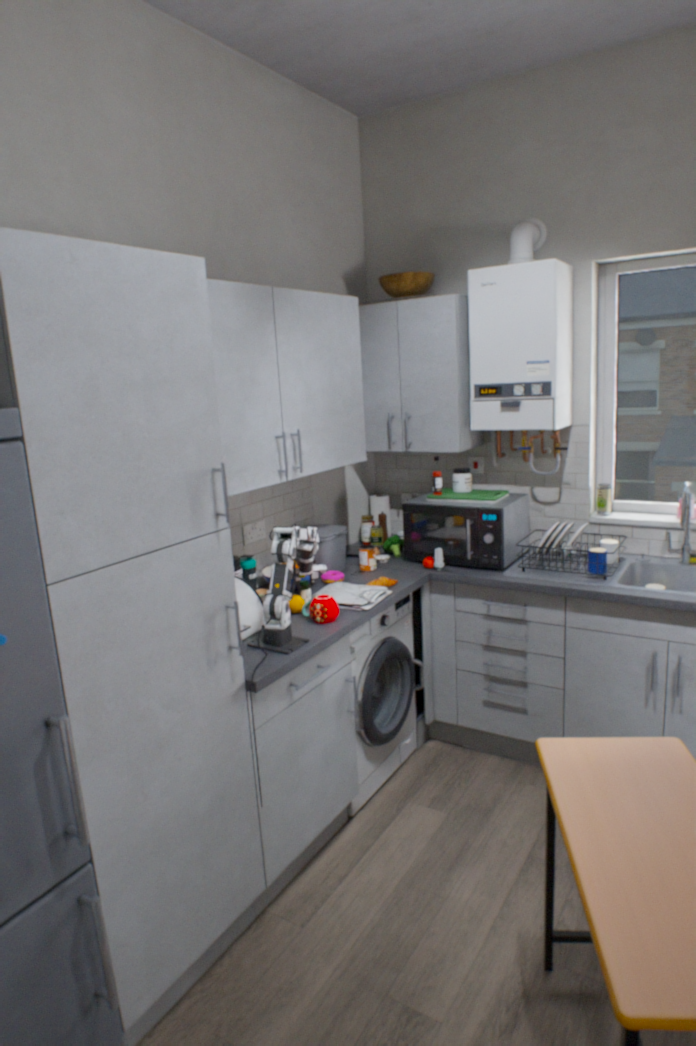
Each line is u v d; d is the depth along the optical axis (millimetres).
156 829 1780
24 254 1368
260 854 2173
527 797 2849
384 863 2511
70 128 2064
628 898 1306
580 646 2785
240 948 2159
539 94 2954
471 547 3028
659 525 3042
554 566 3029
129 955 1722
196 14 2365
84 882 1542
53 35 1990
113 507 1601
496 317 2968
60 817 1478
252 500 2909
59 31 2005
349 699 2591
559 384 2934
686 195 2740
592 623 2738
